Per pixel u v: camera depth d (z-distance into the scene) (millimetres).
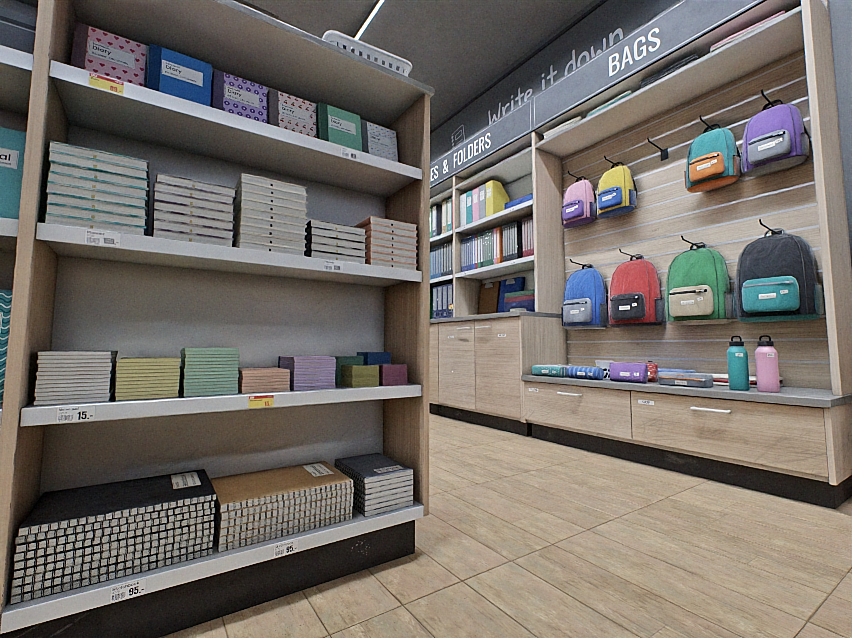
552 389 2384
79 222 750
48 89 737
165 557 788
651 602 906
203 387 869
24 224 694
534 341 2669
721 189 2119
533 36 3195
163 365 830
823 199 1576
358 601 906
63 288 892
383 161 1112
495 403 2766
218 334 1057
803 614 867
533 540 1196
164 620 797
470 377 2993
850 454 1519
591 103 2498
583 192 2663
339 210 1270
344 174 1177
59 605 684
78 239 740
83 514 737
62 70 743
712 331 2121
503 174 3243
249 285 1107
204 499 833
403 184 1248
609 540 1198
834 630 818
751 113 2028
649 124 2448
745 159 1935
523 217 3121
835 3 1821
